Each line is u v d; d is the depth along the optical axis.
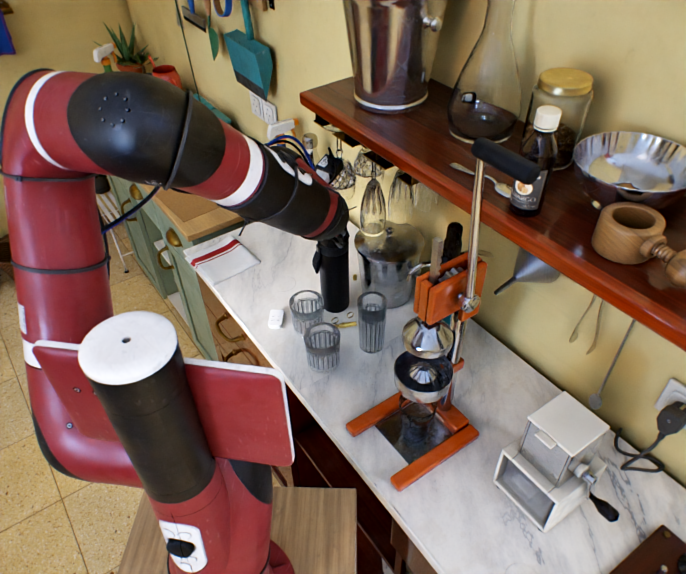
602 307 1.013
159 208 1.868
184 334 2.549
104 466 0.717
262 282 1.496
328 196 0.839
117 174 0.578
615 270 0.728
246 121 2.049
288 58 1.621
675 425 0.964
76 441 0.716
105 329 0.510
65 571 1.819
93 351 0.491
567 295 1.111
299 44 1.542
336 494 1.041
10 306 2.710
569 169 0.906
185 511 0.633
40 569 1.826
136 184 2.015
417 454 1.107
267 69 1.675
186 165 0.576
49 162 0.627
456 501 1.044
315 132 1.666
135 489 2.011
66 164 0.614
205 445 0.609
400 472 1.062
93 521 1.933
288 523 1.004
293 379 1.257
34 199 0.643
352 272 1.516
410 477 1.054
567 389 1.223
